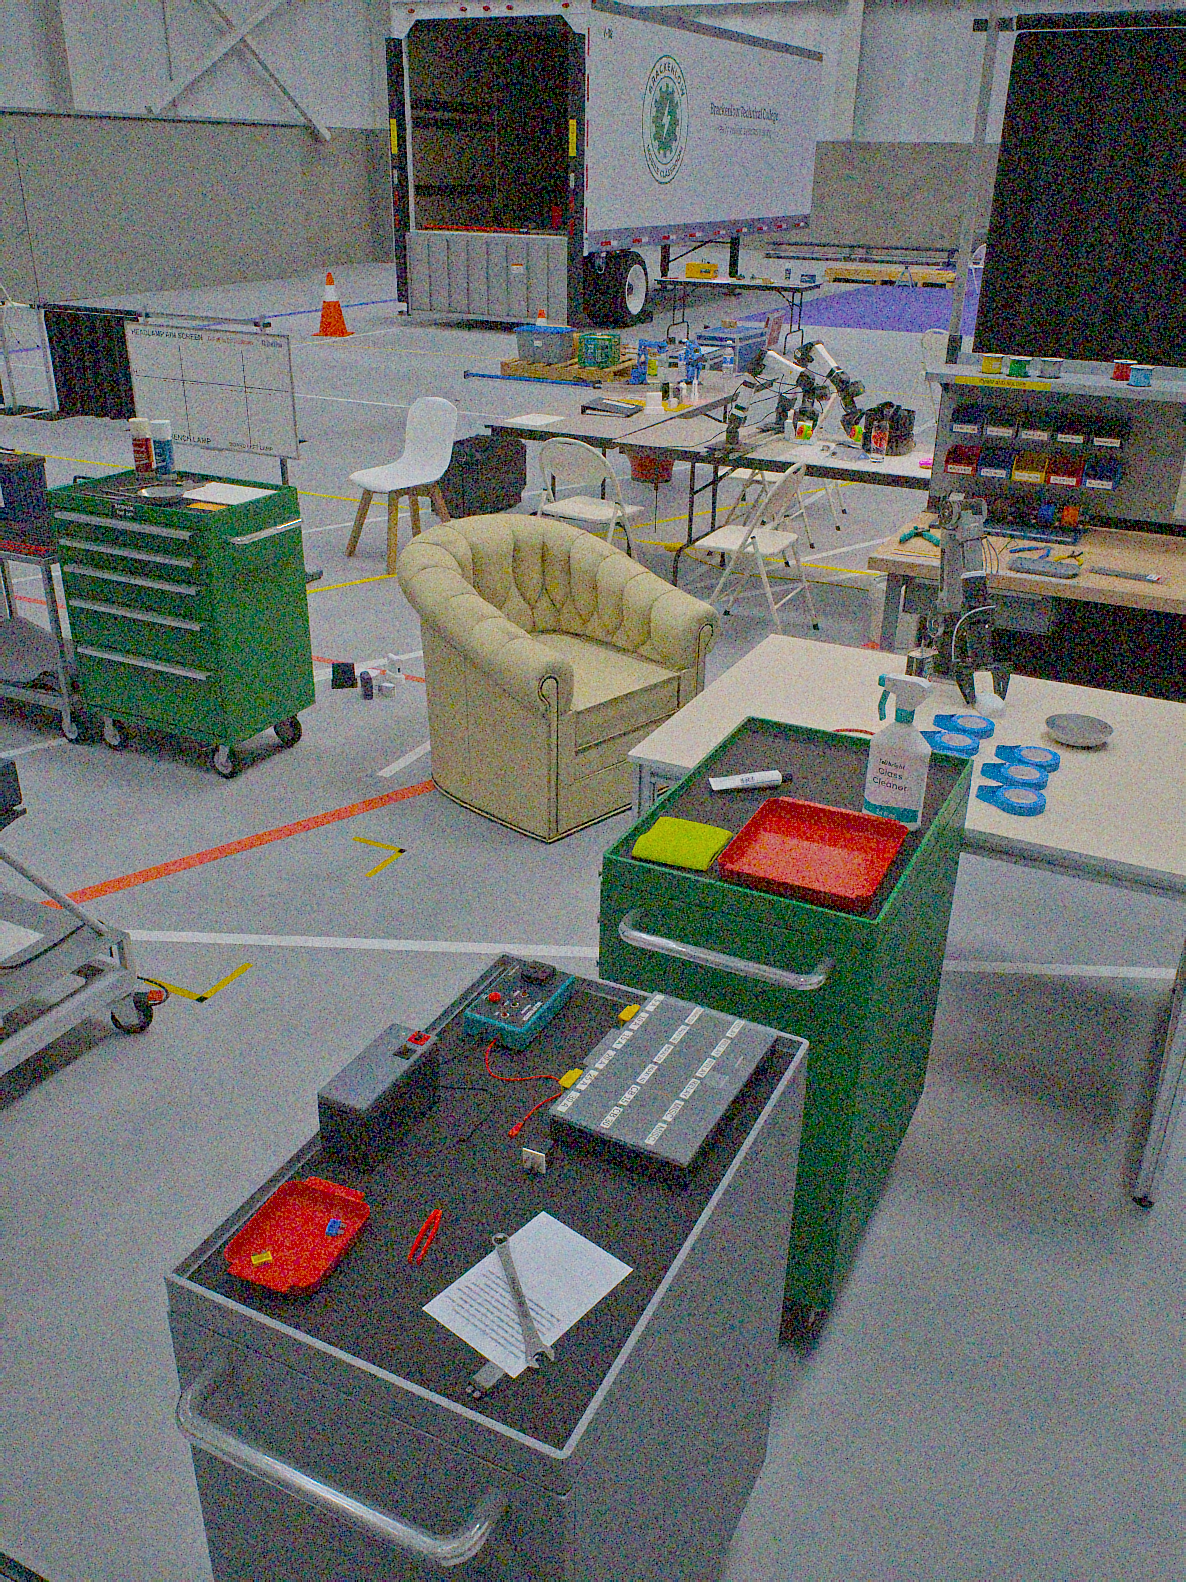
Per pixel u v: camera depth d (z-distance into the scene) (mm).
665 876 2077
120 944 3145
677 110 17078
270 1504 1390
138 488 4474
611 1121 1491
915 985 2399
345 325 16073
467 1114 1566
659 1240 1388
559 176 19639
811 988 1950
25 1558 1043
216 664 4308
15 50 19198
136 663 4429
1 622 5237
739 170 19324
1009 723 3079
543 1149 1471
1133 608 4645
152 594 4316
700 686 4467
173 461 4570
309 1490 1189
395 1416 1220
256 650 4431
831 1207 2187
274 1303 1303
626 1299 1315
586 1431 1164
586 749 4158
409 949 3600
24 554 4481
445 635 4070
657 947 2035
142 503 4283
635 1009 1684
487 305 16306
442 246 16305
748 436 6476
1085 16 4040
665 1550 1538
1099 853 2500
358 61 25876
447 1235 1389
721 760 2507
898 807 2227
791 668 3393
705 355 12519
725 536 5925
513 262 15964
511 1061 1659
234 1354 1305
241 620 4331
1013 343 4527
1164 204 4129
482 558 4431
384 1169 1479
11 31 19078
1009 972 3543
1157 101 4072
